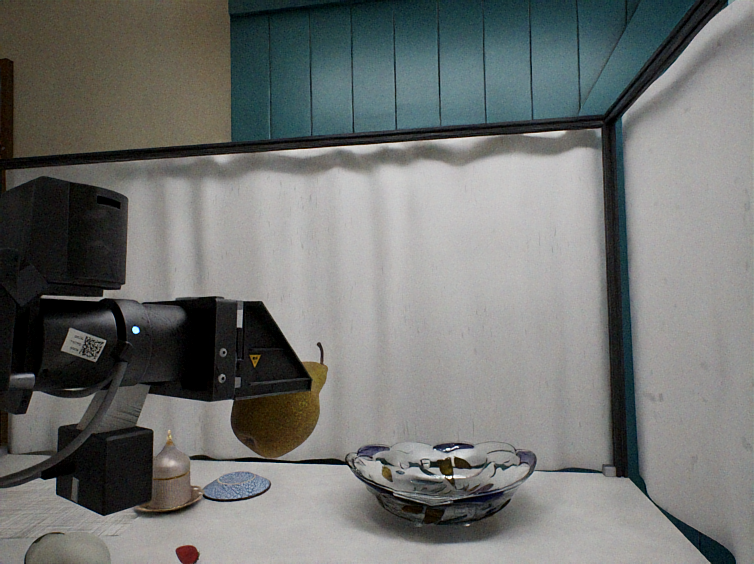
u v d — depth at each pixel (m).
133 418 0.335
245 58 1.158
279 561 0.634
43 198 0.285
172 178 1.091
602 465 0.918
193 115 1.242
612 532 0.693
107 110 1.279
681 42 0.634
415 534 0.699
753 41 0.546
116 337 0.314
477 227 0.996
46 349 0.282
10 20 1.333
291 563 0.628
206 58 1.241
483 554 0.641
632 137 0.866
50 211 0.287
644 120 0.816
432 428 1.000
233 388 0.357
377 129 1.104
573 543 0.664
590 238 0.949
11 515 0.788
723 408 0.620
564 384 0.963
